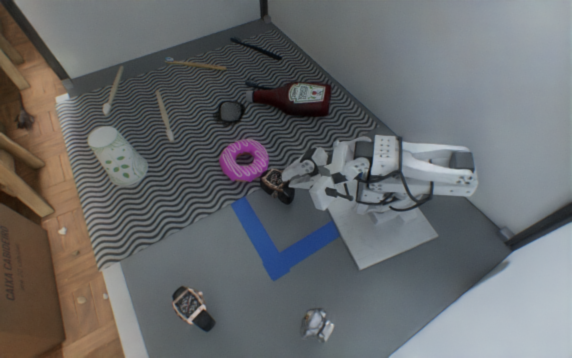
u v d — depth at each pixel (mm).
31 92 1993
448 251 532
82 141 673
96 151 531
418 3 497
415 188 430
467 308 379
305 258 524
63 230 1417
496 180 518
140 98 755
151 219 564
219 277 505
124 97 757
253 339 453
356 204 529
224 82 791
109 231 550
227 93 766
